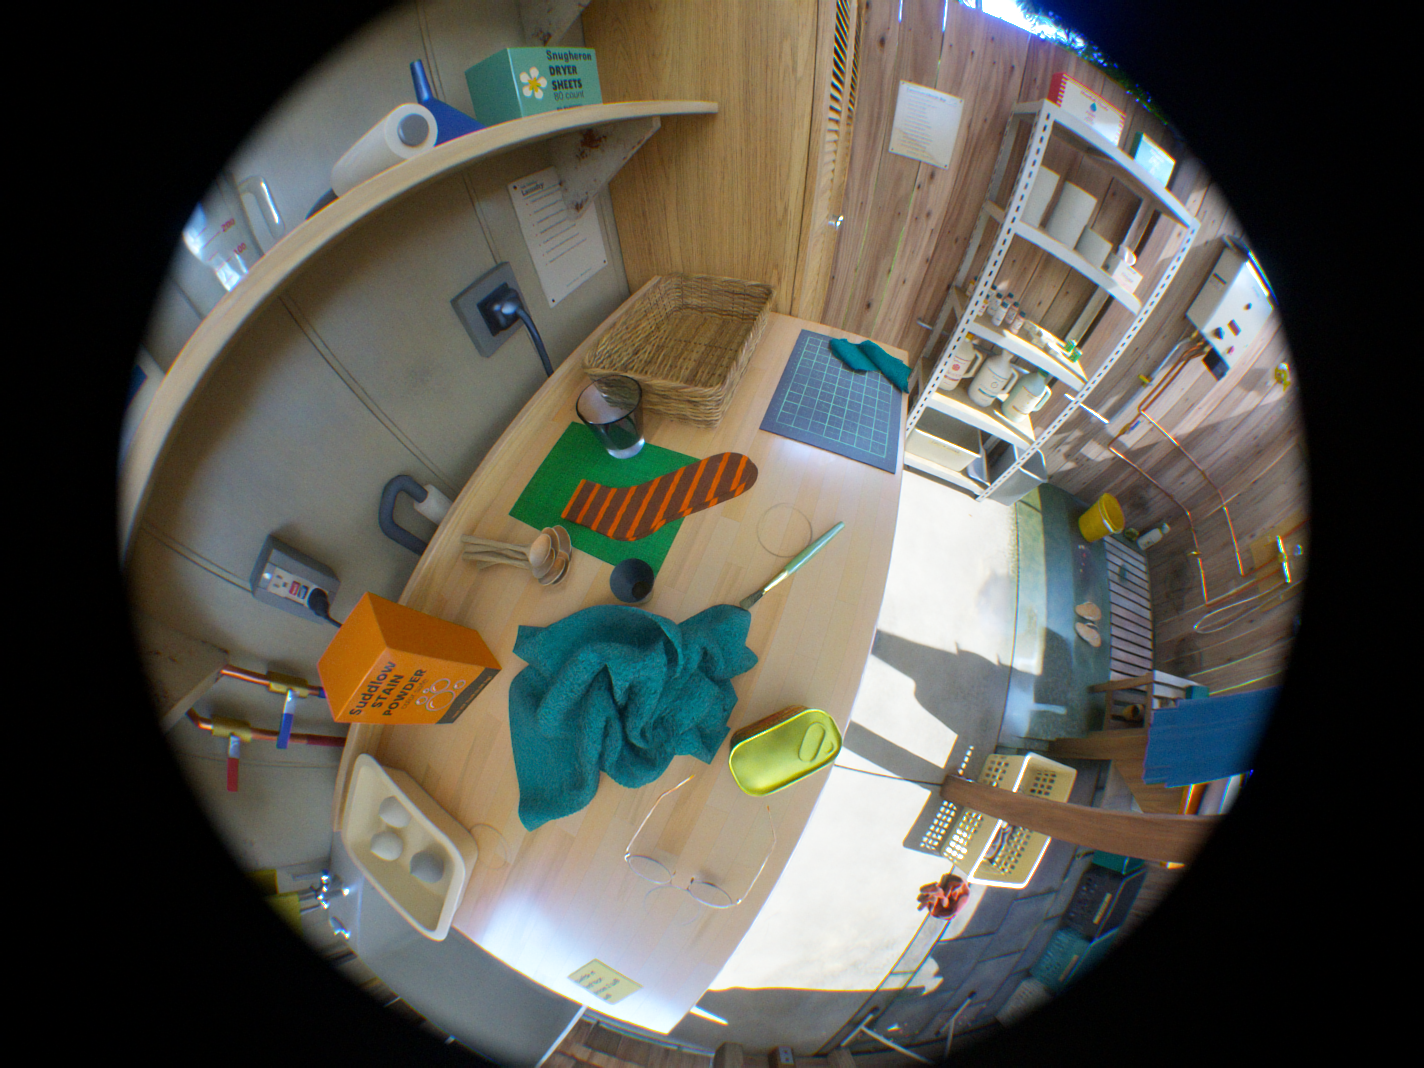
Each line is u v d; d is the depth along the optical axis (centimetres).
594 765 26.0
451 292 36.2
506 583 41.5
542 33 14.2
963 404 114.7
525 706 31.2
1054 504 140.4
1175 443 68.7
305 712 22.5
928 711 104.8
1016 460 123.1
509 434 47.4
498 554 41.5
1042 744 87.5
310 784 19.0
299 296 15.2
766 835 26.8
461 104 17.4
